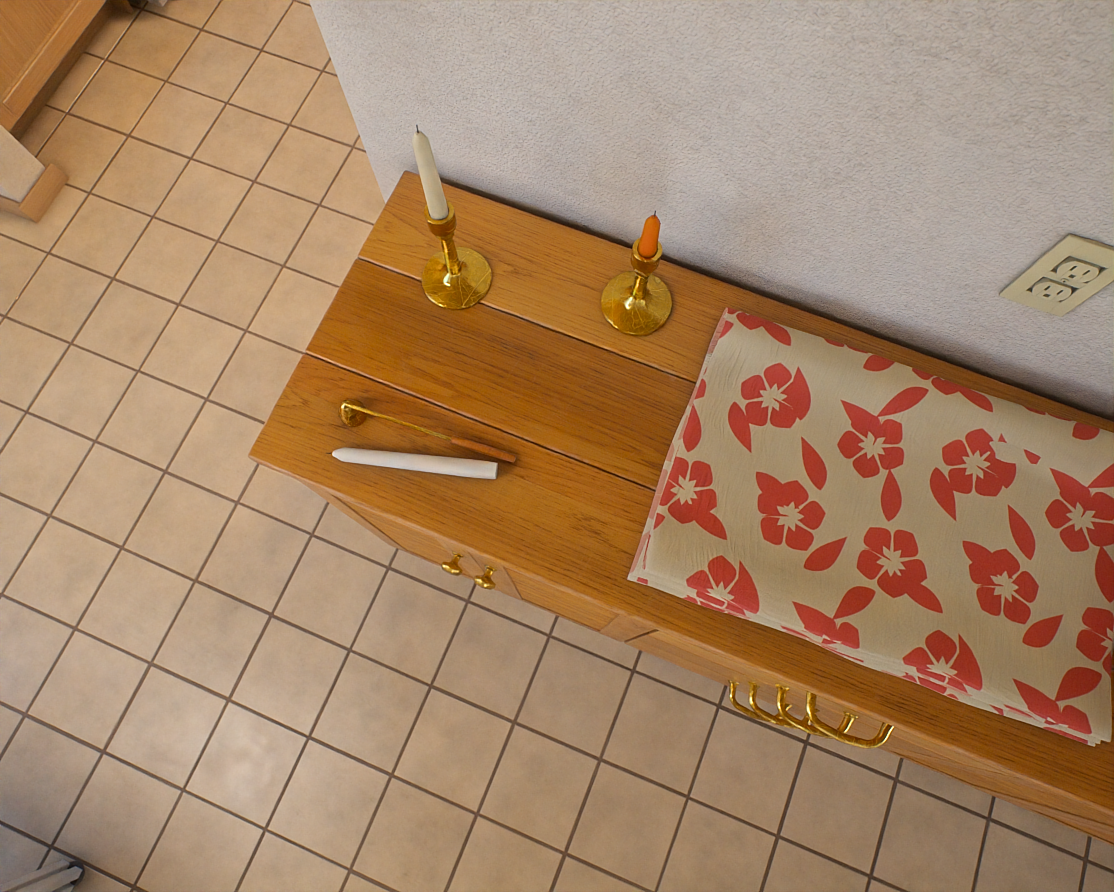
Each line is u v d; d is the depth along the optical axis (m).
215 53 2.125
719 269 0.960
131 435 1.796
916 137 0.652
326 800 1.561
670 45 0.665
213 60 2.118
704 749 1.587
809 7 0.580
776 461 0.877
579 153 0.856
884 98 0.628
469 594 1.685
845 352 0.893
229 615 1.672
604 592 0.844
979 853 1.526
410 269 0.963
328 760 1.584
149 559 1.711
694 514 0.855
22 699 1.623
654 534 0.833
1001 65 0.562
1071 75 0.549
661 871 1.520
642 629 1.051
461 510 0.872
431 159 0.724
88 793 1.567
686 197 0.853
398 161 1.023
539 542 0.861
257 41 2.137
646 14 0.645
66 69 2.096
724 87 0.685
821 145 0.703
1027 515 0.856
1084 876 1.513
